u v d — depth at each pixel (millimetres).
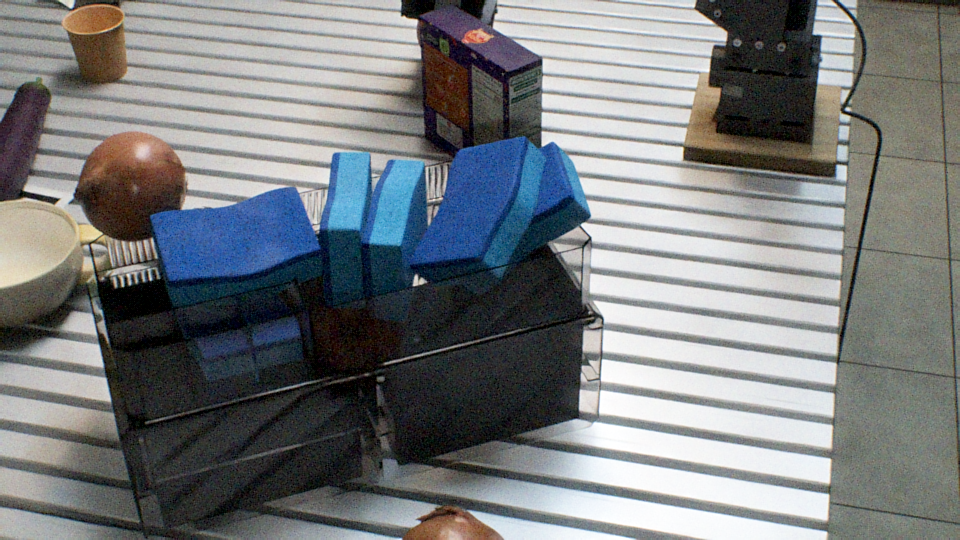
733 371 1043
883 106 2696
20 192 1253
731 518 927
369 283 906
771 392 1022
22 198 1246
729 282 1126
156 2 1552
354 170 943
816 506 933
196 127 1337
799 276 1130
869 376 2089
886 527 1854
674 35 1457
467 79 1204
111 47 1383
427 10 1303
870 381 2080
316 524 932
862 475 1930
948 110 2679
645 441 986
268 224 896
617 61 1416
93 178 906
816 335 1072
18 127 1268
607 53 1429
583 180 1247
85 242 1105
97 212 914
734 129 1267
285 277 885
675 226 1188
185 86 1398
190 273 863
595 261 1152
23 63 1442
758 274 1133
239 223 896
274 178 1263
